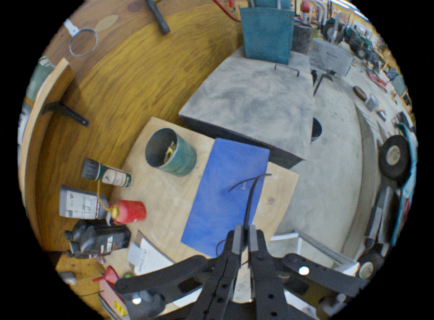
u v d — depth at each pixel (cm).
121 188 37.0
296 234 68.9
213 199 27.9
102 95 24.2
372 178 49.4
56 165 13.1
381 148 42.5
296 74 40.7
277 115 35.4
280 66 44.9
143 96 39.8
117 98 30.0
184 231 26.1
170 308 13.9
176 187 31.7
